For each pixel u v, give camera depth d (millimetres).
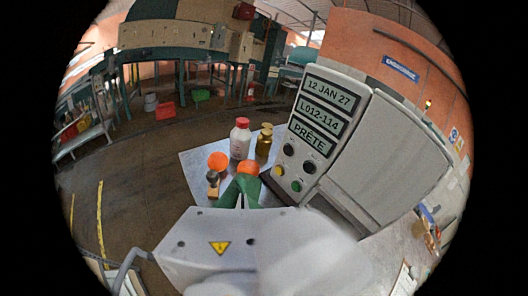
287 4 4223
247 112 2746
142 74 4339
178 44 1587
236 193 257
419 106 962
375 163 137
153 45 1262
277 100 3862
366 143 144
